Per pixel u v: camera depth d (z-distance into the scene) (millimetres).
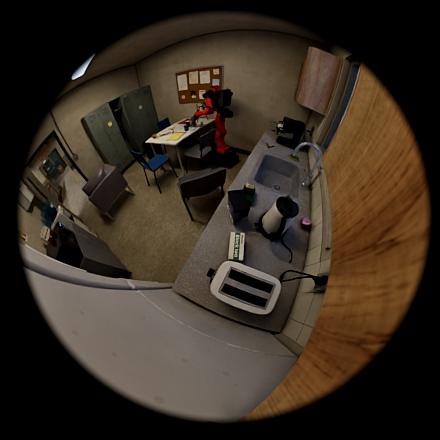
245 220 724
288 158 1078
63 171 3693
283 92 1149
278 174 1185
